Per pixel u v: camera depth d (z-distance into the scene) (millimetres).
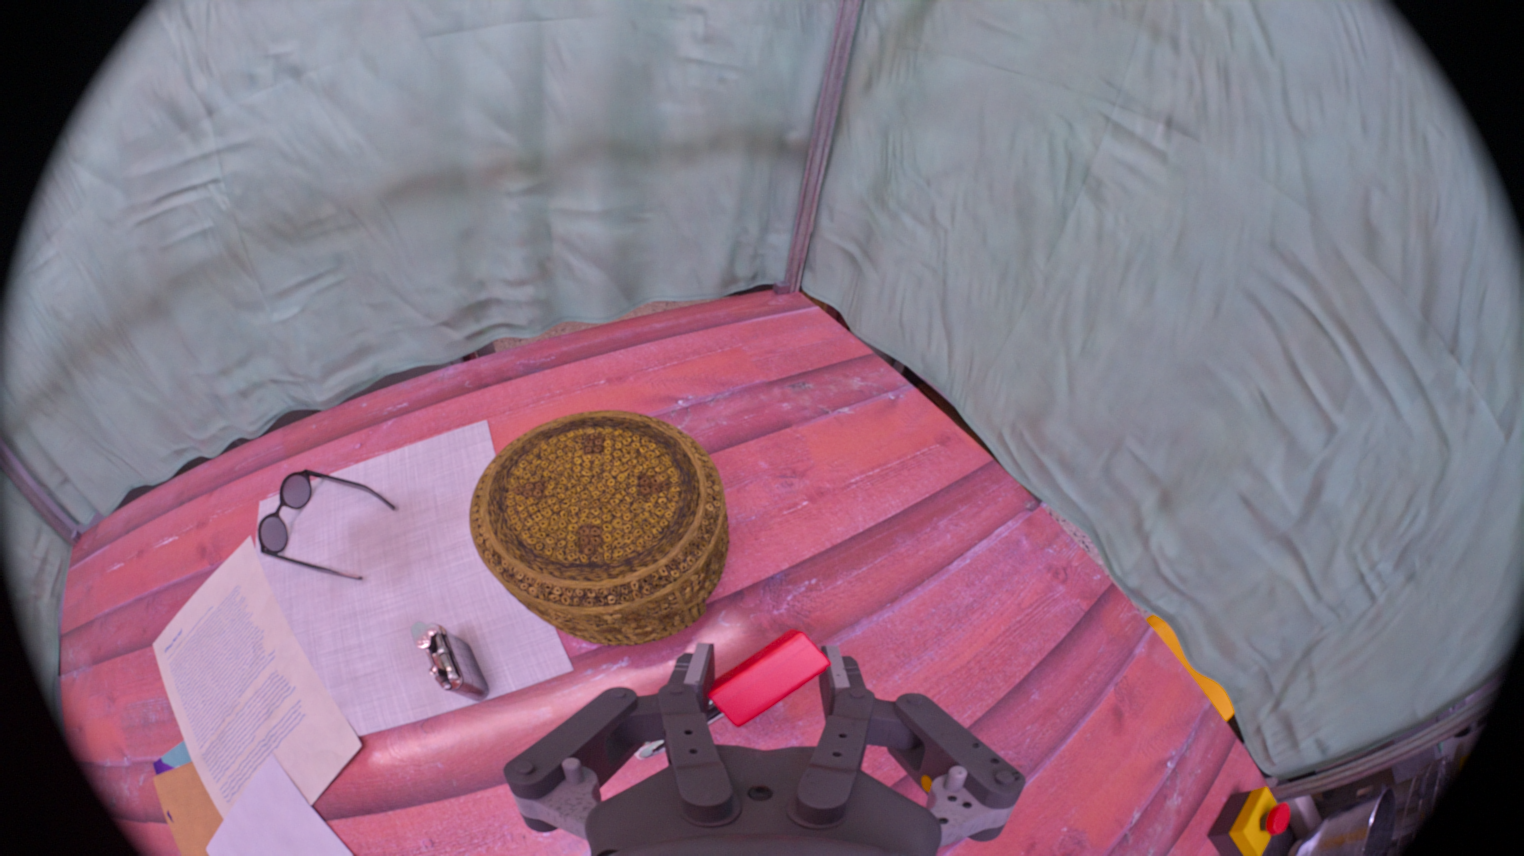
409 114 296
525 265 513
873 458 517
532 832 213
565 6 295
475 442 453
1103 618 394
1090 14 224
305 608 279
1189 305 289
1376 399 151
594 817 76
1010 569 432
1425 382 104
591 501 303
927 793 107
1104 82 259
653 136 484
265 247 275
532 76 343
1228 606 315
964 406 582
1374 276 126
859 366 634
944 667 354
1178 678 338
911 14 371
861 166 562
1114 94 257
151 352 212
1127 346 353
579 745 103
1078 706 325
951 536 454
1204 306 278
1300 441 223
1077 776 273
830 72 477
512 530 277
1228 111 174
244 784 128
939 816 83
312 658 250
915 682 343
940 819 81
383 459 415
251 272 279
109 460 201
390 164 324
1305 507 230
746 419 535
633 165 495
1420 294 88
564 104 390
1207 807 217
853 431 543
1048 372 446
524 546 271
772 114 516
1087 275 368
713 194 574
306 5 125
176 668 161
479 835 199
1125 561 415
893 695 333
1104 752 288
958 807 85
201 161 156
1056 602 407
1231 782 230
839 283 707
